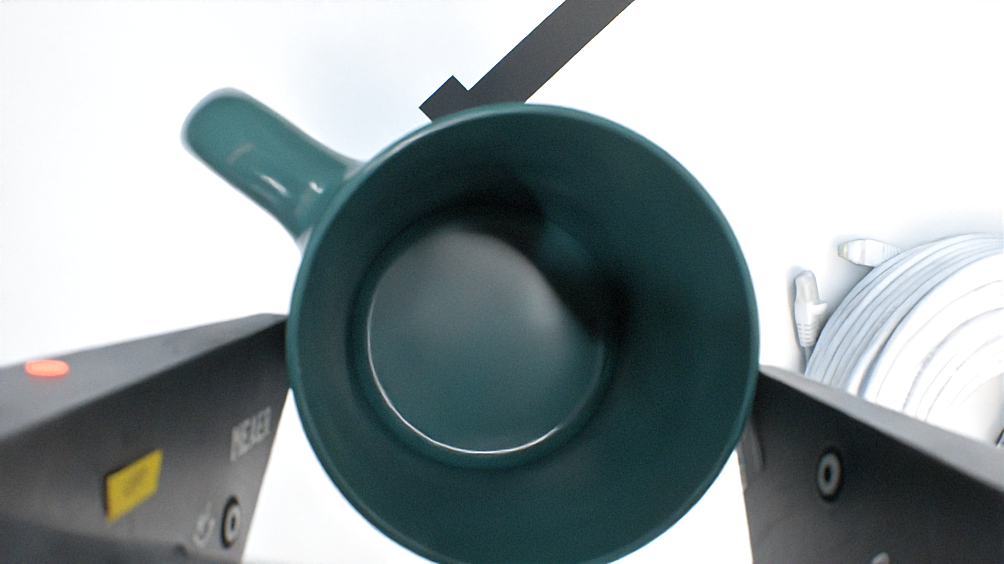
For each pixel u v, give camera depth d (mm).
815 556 93
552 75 296
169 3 295
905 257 281
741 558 317
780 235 302
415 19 295
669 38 294
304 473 316
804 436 103
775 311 305
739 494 314
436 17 295
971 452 72
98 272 309
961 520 63
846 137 297
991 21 289
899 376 251
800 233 301
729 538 316
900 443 77
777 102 296
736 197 300
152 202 305
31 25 297
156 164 303
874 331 259
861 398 104
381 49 296
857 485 85
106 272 308
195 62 298
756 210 301
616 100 297
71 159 303
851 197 299
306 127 300
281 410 126
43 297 310
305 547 320
